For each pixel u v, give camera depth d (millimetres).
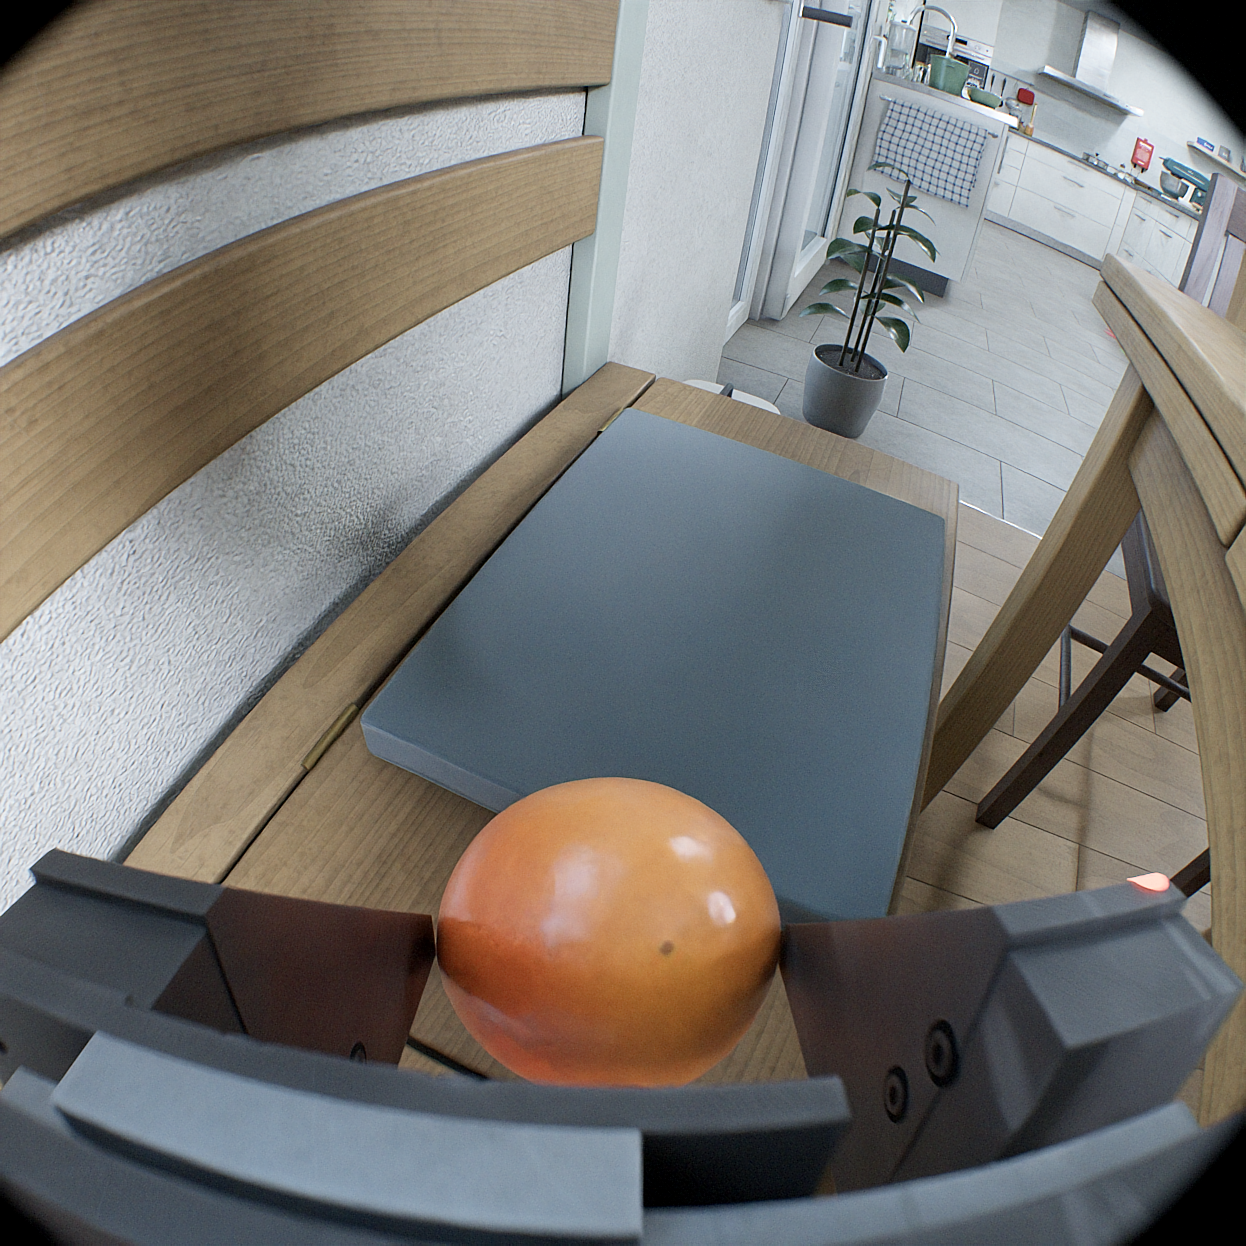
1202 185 2641
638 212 727
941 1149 57
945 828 911
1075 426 1902
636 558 479
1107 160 4028
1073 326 2793
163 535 331
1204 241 606
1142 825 917
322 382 367
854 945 98
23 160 146
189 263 255
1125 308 395
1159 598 593
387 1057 107
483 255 454
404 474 536
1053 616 597
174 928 57
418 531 591
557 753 372
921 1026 70
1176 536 354
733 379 1731
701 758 377
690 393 716
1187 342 276
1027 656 639
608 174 559
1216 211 568
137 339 239
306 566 464
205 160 244
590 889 122
